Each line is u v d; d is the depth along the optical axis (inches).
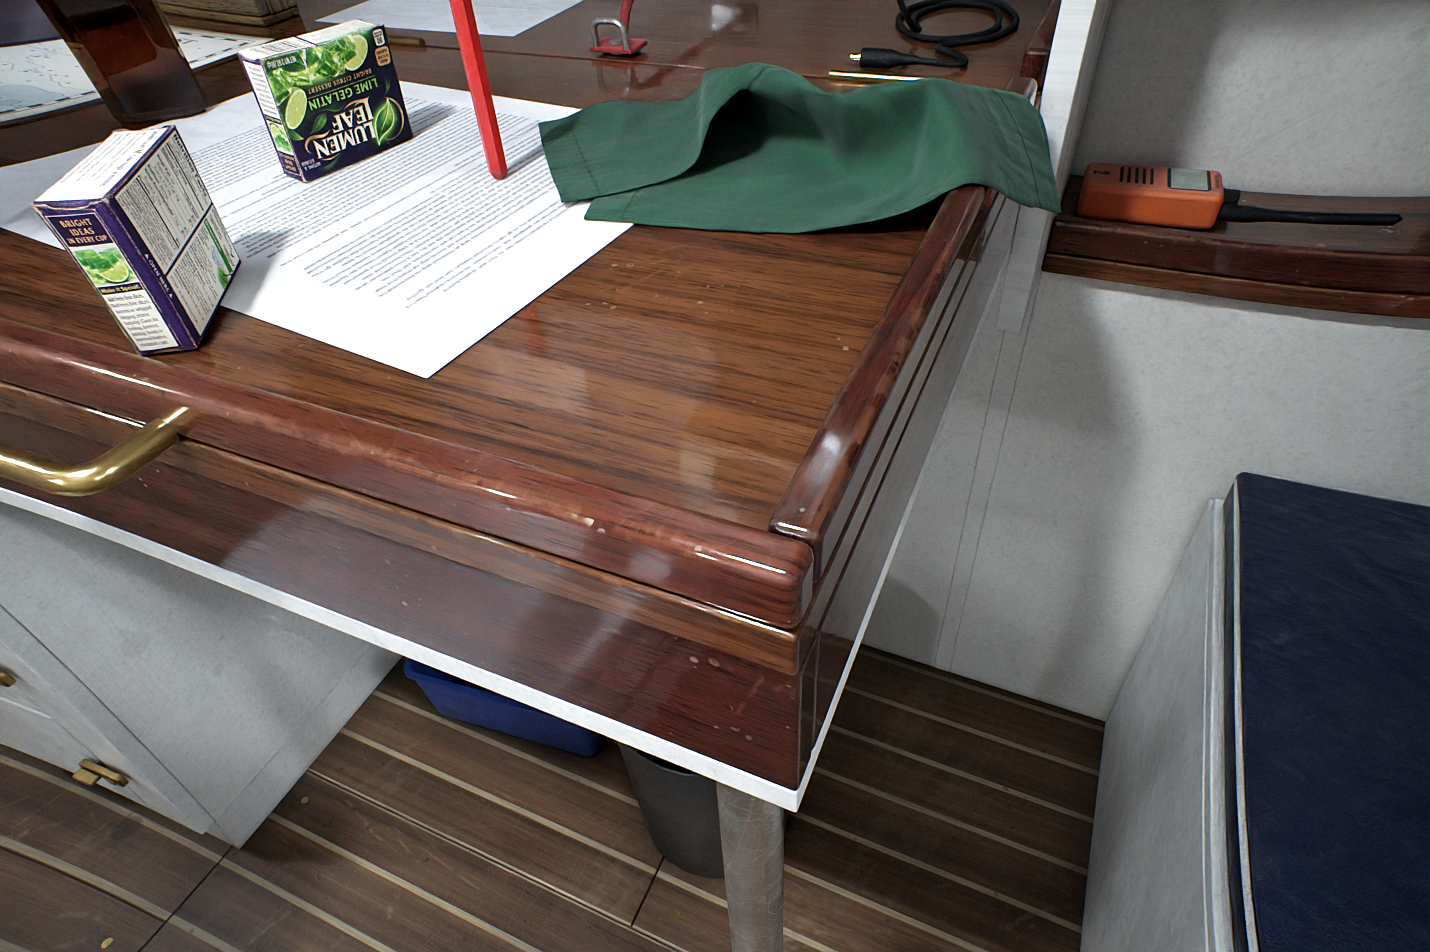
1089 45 22.94
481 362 14.74
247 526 15.01
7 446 13.13
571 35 29.74
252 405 12.40
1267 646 24.78
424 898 38.96
